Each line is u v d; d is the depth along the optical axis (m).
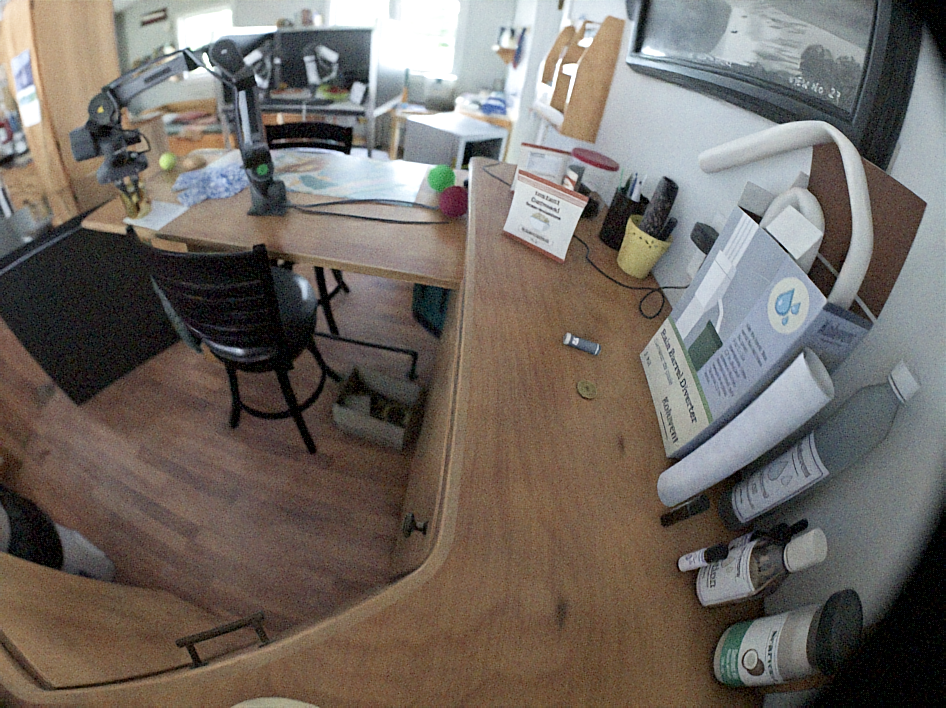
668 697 0.076
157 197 0.870
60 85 1.033
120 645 0.205
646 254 0.479
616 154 0.723
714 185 0.370
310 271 2.081
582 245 0.581
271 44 2.020
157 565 0.749
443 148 1.866
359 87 2.232
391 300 1.931
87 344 1.115
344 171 1.034
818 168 0.155
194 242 0.712
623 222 0.543
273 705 0.095
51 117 1.063
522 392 0.333
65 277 0.941
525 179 0.503
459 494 0.250
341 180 0.976
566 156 0.657
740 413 0.185
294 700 0.108
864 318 0.104
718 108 0.340
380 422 1.140
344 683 0.125
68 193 1.056
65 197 1.025
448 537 0.221
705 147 0.386
